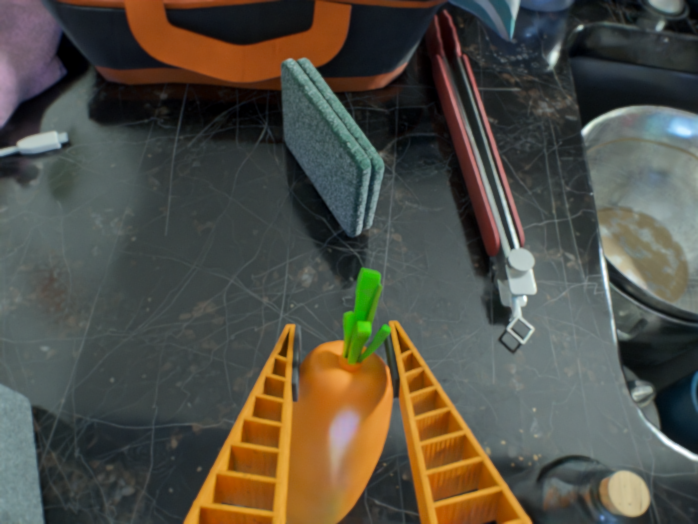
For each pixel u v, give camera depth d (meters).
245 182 0.365
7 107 0.364
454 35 0.425
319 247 0.344
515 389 0.307
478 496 0.127
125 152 0.369
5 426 0.239
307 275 0.333
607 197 0.613
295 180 0.370
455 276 0.342
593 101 0.578
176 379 0.292
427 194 0.374
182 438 0.276
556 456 0.289
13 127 0.372
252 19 0.366
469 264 0.347
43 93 0.391
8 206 0.339
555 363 0.317
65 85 0.397
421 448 0.141
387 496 0.271
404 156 0.390
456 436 0.144
